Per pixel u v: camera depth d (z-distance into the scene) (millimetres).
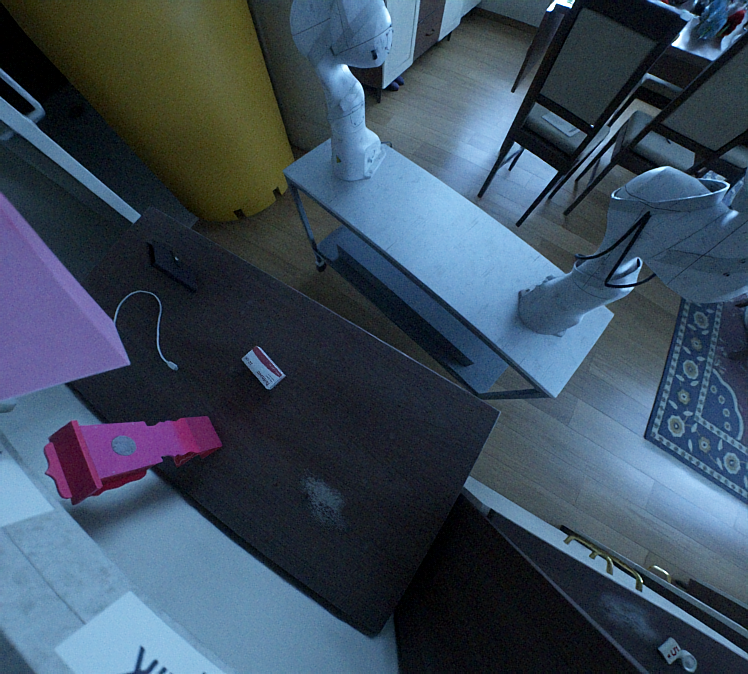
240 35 813
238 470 433
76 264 998
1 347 92
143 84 735
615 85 729
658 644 338
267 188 1392
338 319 502
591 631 174
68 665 67
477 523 399
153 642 87
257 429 451
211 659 94
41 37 606
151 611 97
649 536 1039
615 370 1239
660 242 301
